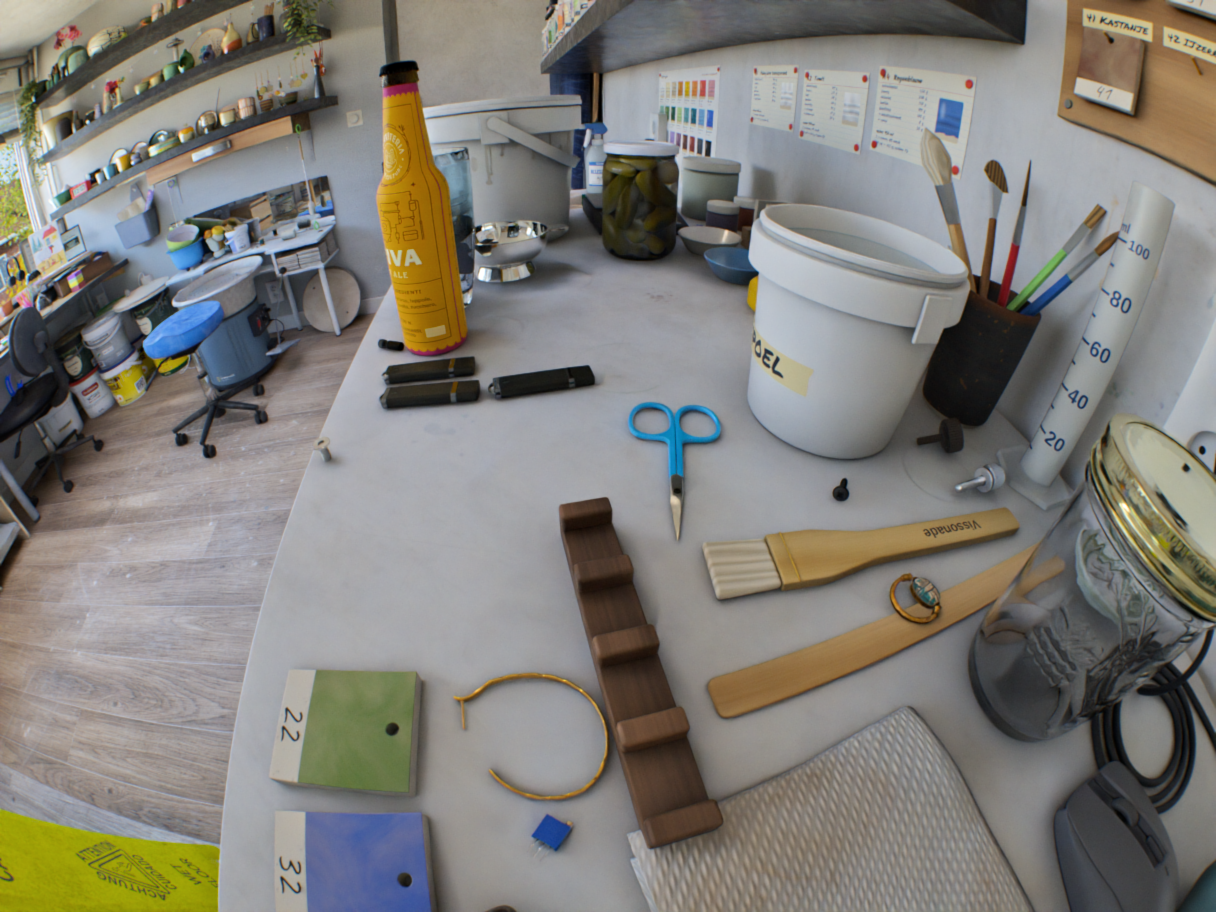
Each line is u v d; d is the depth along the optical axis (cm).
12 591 99.1
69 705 76.5
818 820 12.8
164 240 192.0
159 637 101.0
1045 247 25.7
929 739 14.5
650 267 53.0
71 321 186.8
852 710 16.7
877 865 11.3
